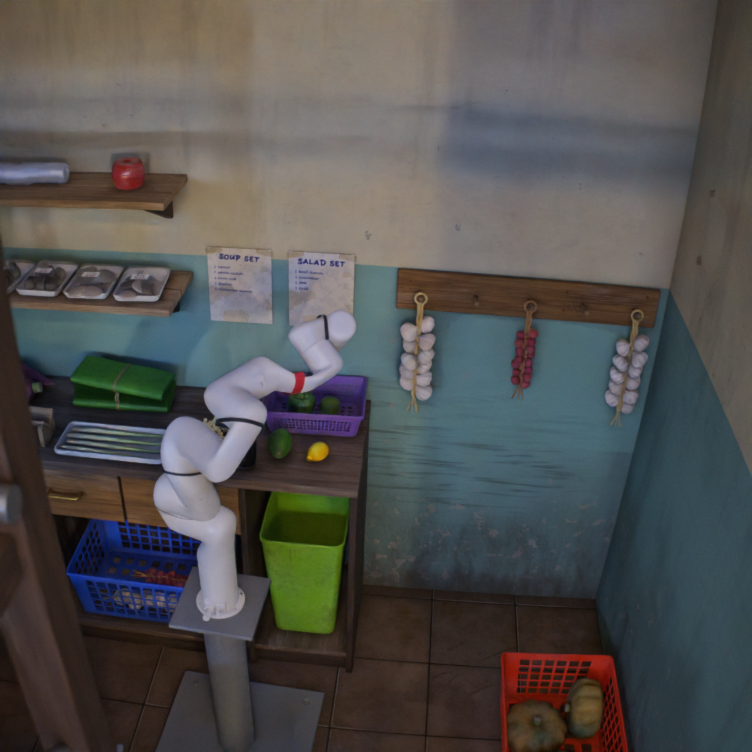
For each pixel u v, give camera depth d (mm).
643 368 2640
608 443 2793
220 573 2141
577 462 2841
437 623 3045
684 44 2129
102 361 2694
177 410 2687
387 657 2907
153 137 2389
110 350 2767
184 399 2740
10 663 2774
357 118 2321
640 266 2469
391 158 2372
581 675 2846
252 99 2314
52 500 2533
